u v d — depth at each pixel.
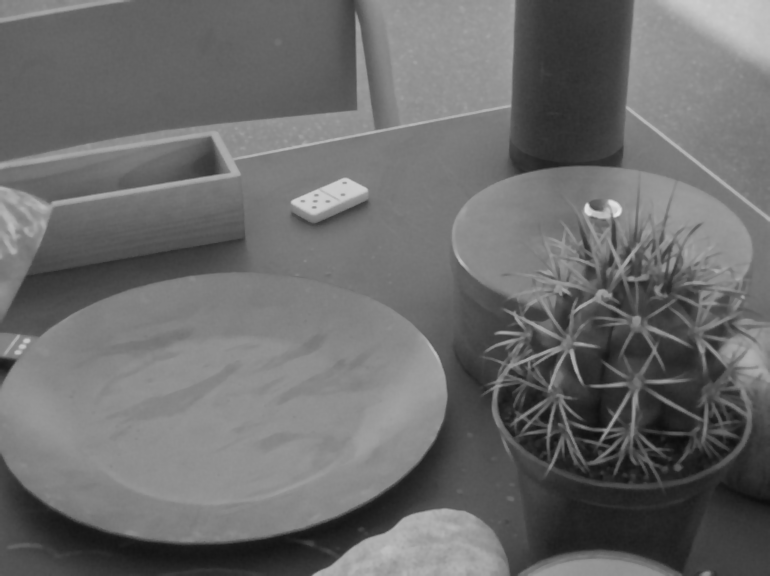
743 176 2.519
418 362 0.798
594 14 0.932
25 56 1.213
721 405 0.630
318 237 0.939
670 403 0.579
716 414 0.599
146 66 1.258
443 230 0.945
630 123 1.069
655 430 0.617
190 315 0.849
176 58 1.262
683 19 3.096
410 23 3.092
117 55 1.245
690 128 2.672
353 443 0.758
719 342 0.615
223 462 0.747
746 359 0.711
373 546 0.645
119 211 0.902
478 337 0.791
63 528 0.713
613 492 0.601
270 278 0.866
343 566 0.647
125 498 0.719
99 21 1.225
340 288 0.855
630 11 0.950
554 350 0.598
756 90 2.803
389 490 0.734
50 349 0.812
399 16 3.125
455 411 0.787
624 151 1.033
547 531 0.645
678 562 0.653
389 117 1.269
